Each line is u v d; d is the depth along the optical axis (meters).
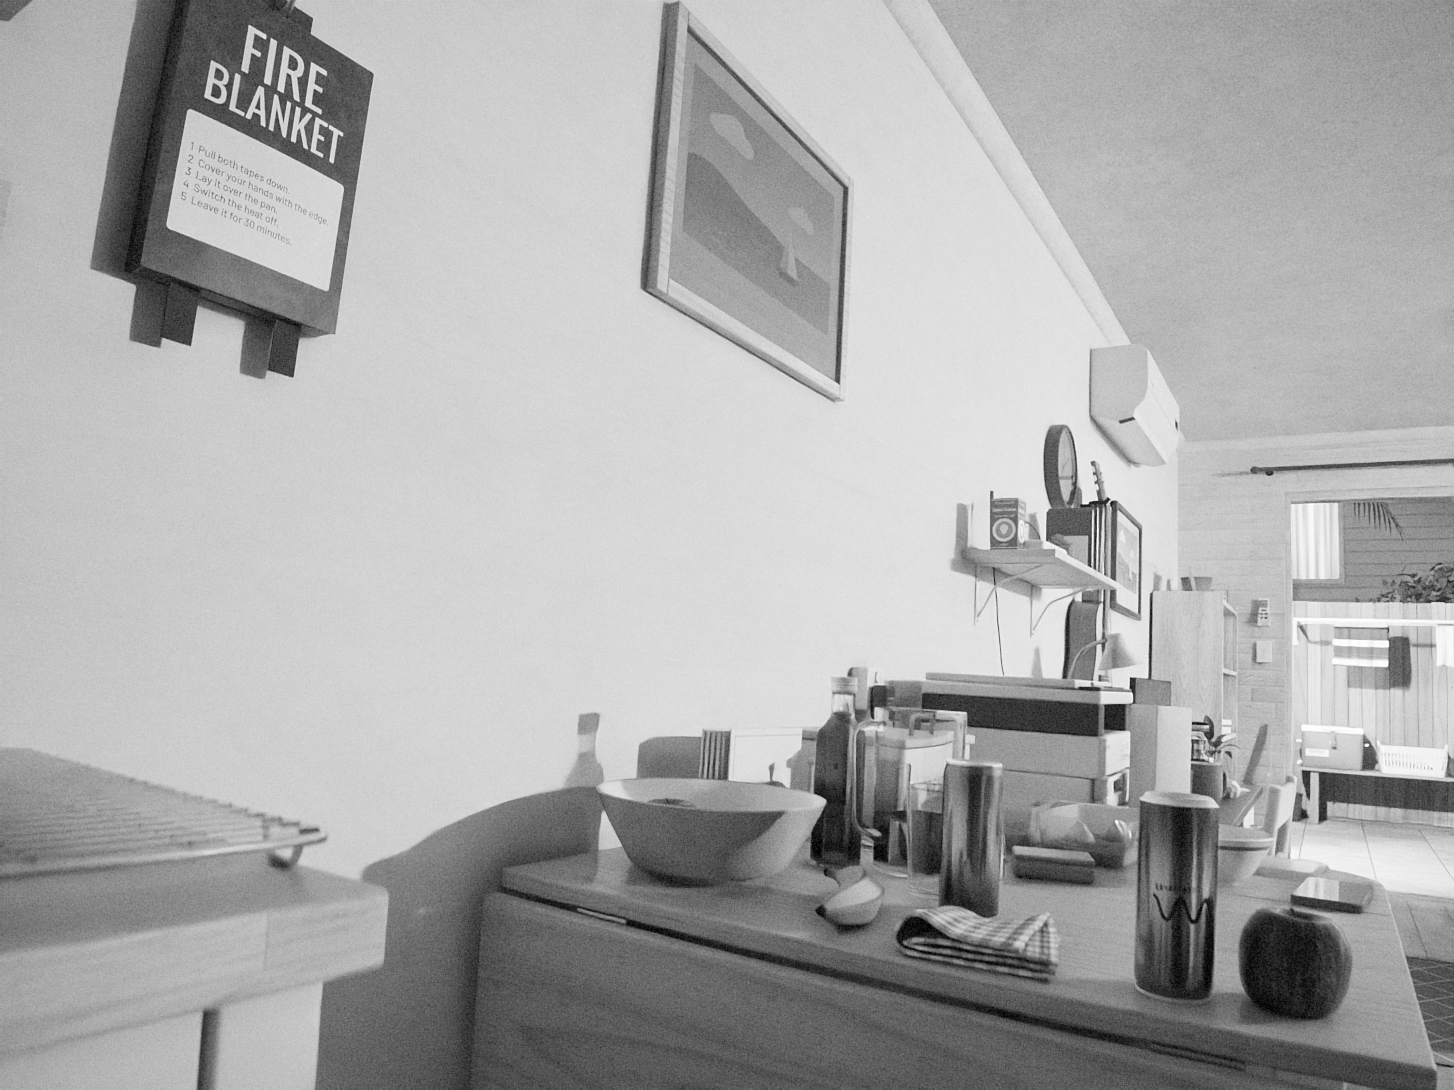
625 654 1.199
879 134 1.897
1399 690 7.441
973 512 2.337
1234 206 2.747
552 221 1.097
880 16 1.917
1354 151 2.403
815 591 1.630
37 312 0.648
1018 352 2.698
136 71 0.704
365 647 0.878
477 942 0.984
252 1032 0.333
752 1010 0.785
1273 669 5.049
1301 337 3.709
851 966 0.768
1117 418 3.414
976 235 2.402
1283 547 5.102
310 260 0.798
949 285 2.223
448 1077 0.946
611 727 1.174
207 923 0.302
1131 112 2.333
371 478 0.887
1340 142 2.370
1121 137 2.447
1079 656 2.715
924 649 2.050
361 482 0.877
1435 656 7.337
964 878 0.883
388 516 0.902
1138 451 3.838
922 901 0.955
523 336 1.056
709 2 1.382
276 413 0.806
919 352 2.053
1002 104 2.347
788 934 0.807
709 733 1.230
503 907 0.948
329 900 0.341
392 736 0.902
